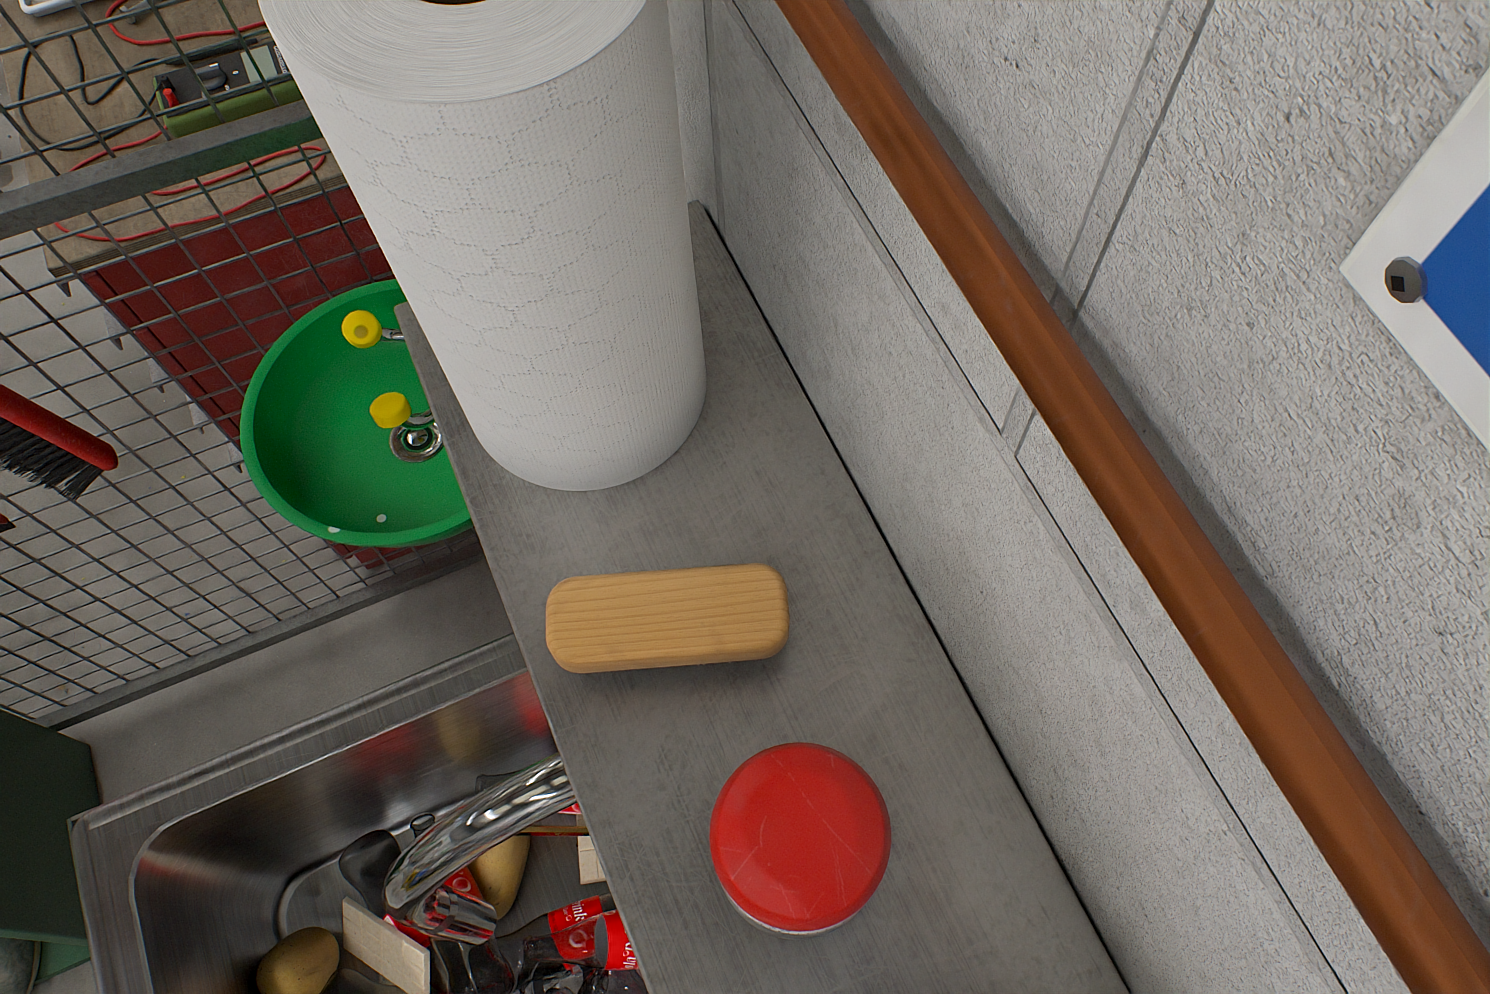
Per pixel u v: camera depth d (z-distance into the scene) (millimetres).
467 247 335
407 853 479
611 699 449
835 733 444
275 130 1026
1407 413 170
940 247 249
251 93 1214
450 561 1900
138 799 935
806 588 470
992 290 239
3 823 1530
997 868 422
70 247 1158
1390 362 169
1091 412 224
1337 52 156
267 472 1060
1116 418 225
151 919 916
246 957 1045
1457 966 180
